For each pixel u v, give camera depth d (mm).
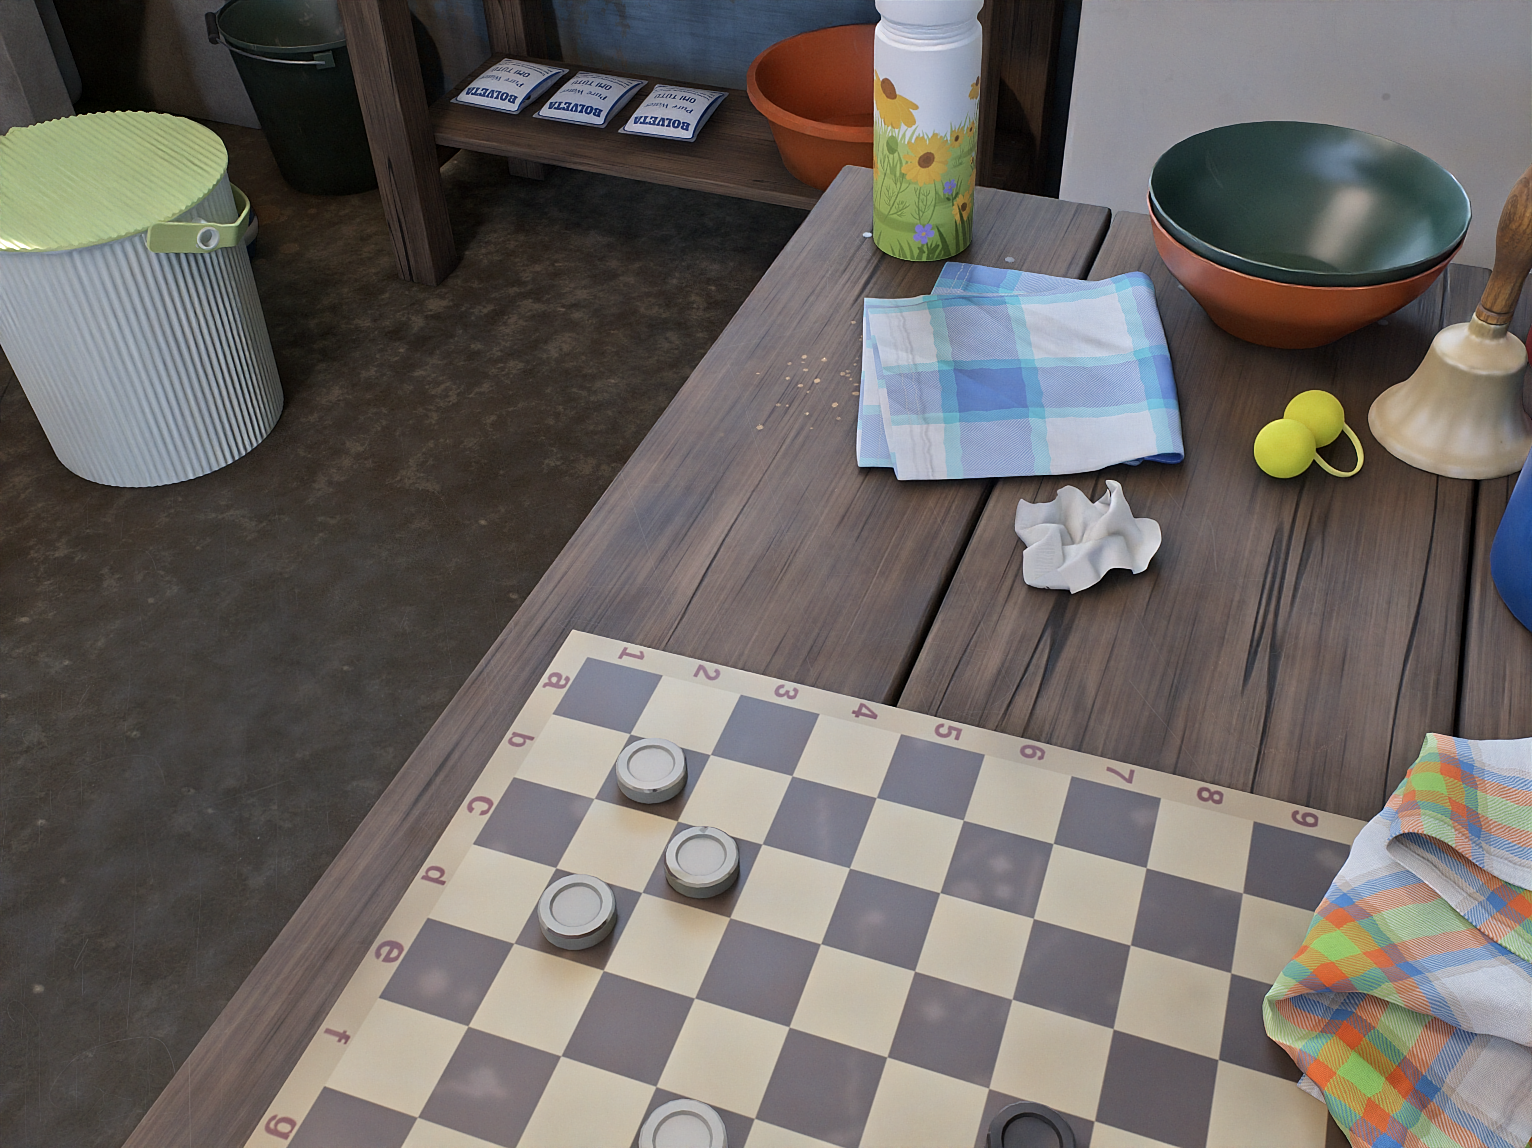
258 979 568
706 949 558
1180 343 860
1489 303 737
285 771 1607
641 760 615
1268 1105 509
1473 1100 504
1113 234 949
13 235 1728
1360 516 746
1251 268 785
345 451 2013
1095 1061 521
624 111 2244
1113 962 550
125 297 1777
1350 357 845
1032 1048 525
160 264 1779
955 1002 539
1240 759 634
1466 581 733
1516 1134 496
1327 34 1451
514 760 627
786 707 645
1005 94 2144
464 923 569
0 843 1546
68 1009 1403
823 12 2306
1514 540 685
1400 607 699
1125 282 874
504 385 2116
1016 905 569
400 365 2157
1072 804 603
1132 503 758
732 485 776
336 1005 544
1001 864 583
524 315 2246
